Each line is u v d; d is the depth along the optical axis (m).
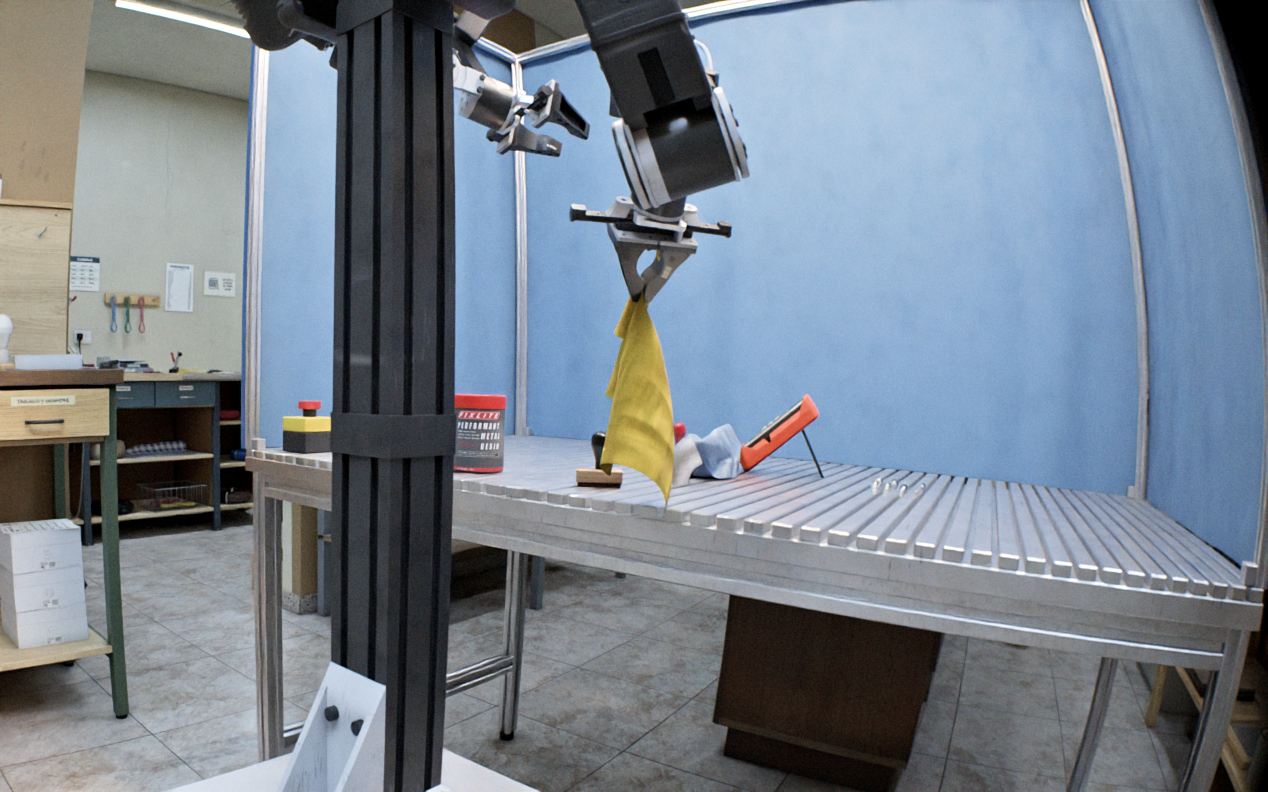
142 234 4.707
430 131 0.484
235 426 5.268
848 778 1.374
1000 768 1.220
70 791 1.505
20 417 1.669
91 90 4.340
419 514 0.501
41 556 1.822
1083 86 0.660
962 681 1.784
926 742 1.476
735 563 0.667
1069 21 0.641
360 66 0.483
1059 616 0.389
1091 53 0.618
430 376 0.498
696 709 1.942
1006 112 0.831
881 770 1.306
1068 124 0.716
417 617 0.507
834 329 1.206
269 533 1.324
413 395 0.489
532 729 1.903
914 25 0.953
